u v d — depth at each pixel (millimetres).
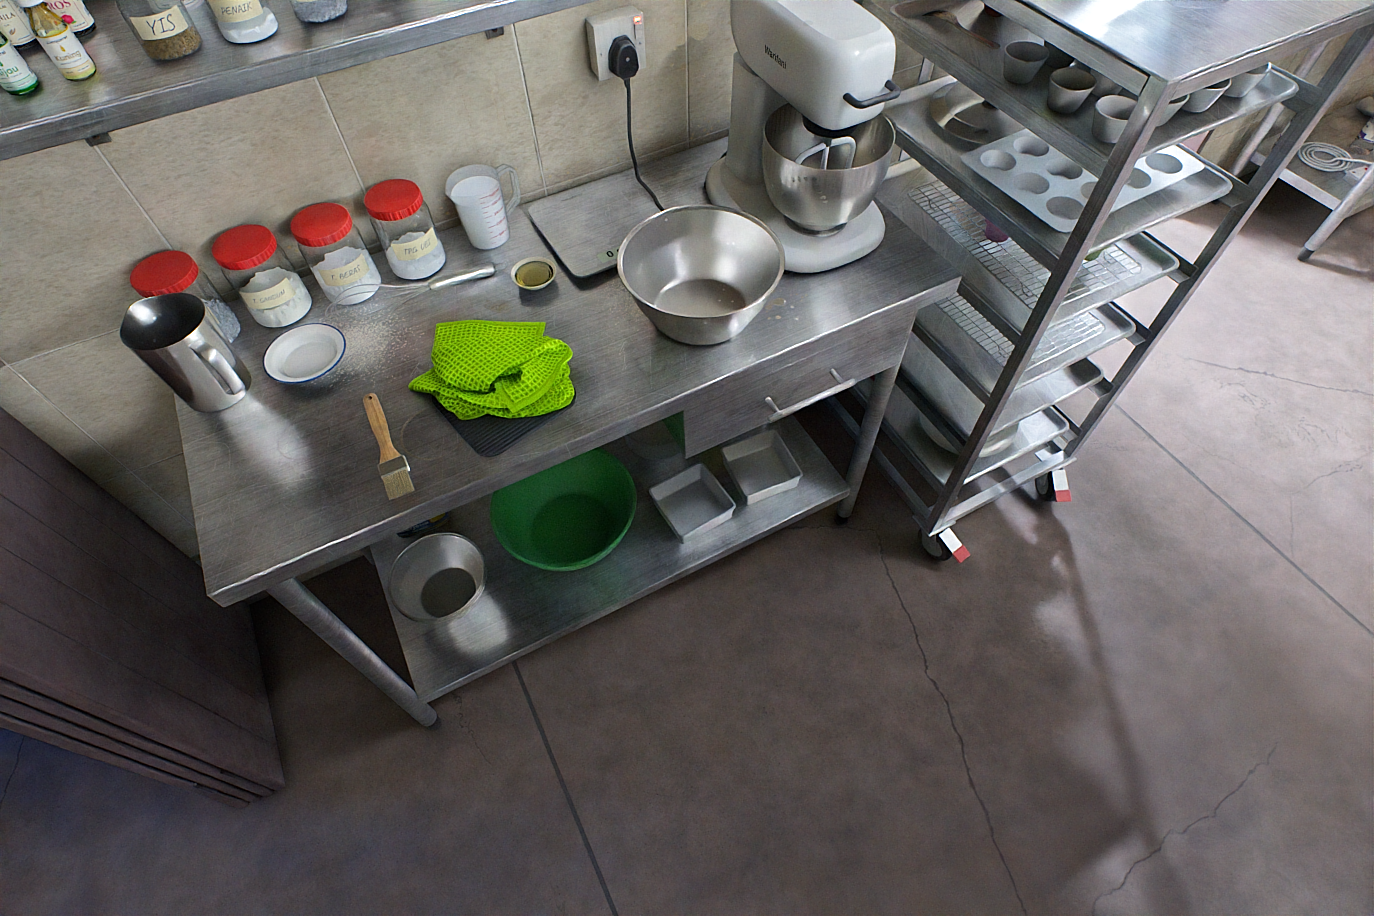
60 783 1615
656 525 1711
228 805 1580
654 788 1576
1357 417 2074
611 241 1265
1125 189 1217
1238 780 1553
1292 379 2158
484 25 866
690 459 1813
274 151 1103
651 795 1568
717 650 1744
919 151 1316
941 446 1751
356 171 1183
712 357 1132
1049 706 1649
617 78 1275
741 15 1112
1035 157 1273
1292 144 1147
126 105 761
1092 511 1927
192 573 1579
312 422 1081
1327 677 1669
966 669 1702
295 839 1539
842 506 1845
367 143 1158
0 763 1643
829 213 1145
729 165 1340
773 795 1561
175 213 1101
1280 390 2136
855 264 1242
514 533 1661
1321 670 1678
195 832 1552
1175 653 1709
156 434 1362
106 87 765
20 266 1057
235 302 1231
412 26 831
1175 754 1585
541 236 1306
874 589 1820
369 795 1584
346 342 1171
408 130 1173
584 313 1194
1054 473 1868
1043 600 1792
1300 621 1744
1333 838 1487
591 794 1572
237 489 1018
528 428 1058
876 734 1626
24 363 1158
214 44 811
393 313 1206
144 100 765
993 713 1644
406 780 1599
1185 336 2265
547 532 1706
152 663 1274
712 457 1815
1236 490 1951
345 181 1185
